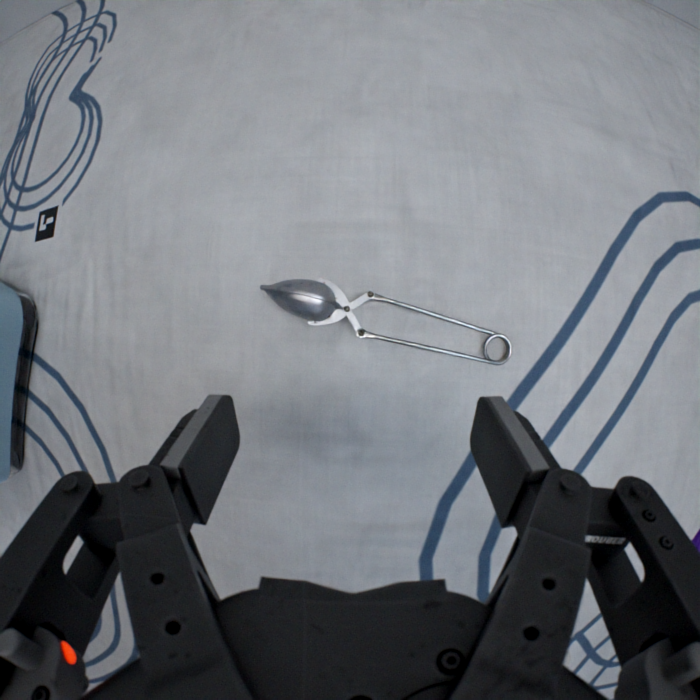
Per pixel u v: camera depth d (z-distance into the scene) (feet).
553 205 0.726
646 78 0.683
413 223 0.745
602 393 0.732
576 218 0.723
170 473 0.233
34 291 0.800
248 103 0.755
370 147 0.744
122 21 0.767
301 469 0.771
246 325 0.768
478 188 0.735
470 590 0.760
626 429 0.729
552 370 0.738
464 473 0.754
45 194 0.792
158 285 0.776
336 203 0.752
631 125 0.699
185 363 0.778
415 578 0.766
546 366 0.738
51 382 0.803
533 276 0.735
